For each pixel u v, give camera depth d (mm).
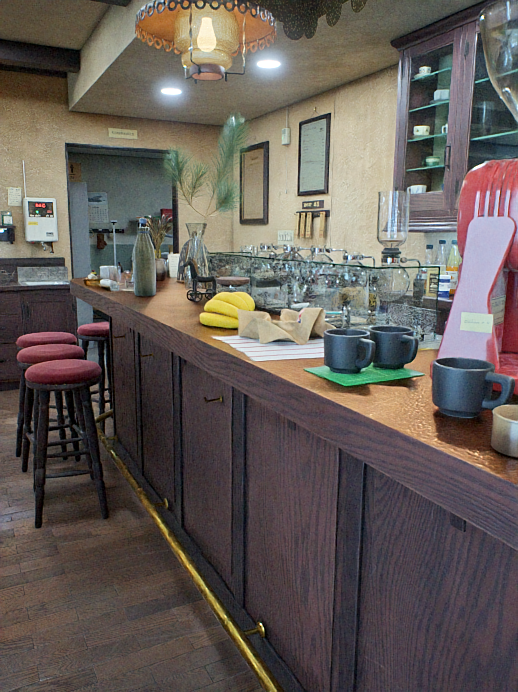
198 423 2068
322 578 1377
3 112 4714
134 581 2157
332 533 1322
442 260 3294
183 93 4282
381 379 1014
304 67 3586
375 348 1083
